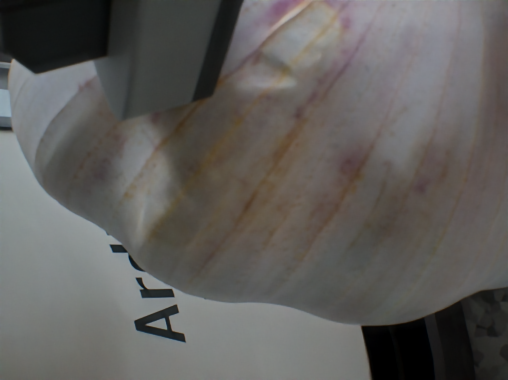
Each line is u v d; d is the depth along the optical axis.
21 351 0.167
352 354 0.243
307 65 0.089
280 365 0.220
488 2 0.091
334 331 0.239
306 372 0.226
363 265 0.095
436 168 0.090
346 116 0.090
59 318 0.176
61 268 0.181
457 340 0.264
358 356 0.246
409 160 0.090
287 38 0.089
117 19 0.075
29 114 0.099
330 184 0.092
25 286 0.173
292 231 0.094
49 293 0.176
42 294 0.175
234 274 0.097
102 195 0.099
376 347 0.253
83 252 0.187
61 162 0.099
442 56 0.090
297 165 0.091
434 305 0.100
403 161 0.090
